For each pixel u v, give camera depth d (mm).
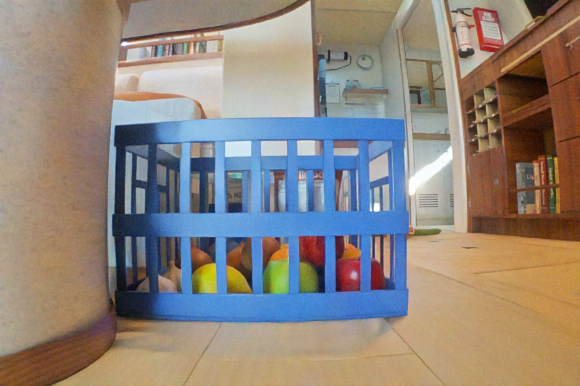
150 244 371
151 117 737
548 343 240
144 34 902
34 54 187
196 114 880
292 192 377
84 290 240
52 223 209
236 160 631
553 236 1118
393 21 2838
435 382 210
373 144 508
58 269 212
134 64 1549
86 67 239
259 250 374
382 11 2701
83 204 245
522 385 183
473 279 546
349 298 373
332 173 379
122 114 738
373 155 510
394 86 2988
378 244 1295
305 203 682
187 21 859
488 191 1512
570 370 185
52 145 209
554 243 982
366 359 261
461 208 1795
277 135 378
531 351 232
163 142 375
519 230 1350
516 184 1374
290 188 377
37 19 184
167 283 410
